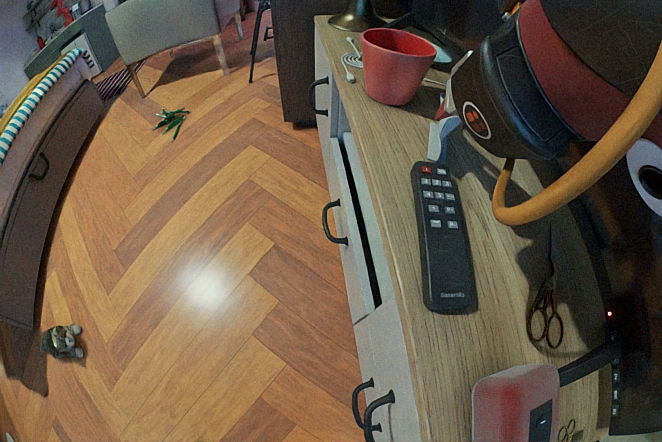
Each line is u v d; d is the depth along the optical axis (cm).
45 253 71.0
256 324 68.2
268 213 84.9
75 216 81.7
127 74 147.7
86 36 115.0
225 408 55.8
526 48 6.6
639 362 7.3
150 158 97.1
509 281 22.7
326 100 56.6
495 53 7.3
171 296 70.0
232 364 62.3
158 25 83.0
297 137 101.9
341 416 56.9
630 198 11.0
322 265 77.3
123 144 102.9
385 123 32.5
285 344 66.1
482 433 13.3
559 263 23.6
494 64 7.5
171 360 60.6
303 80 81.8
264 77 125.7
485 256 24.0
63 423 35.1
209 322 67.4
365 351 45.3
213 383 59.0
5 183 38.7
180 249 77.6
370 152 29.8
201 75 131.0
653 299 7.5
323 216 54.5
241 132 103.3
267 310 70.3
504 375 15.1
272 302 71.5
